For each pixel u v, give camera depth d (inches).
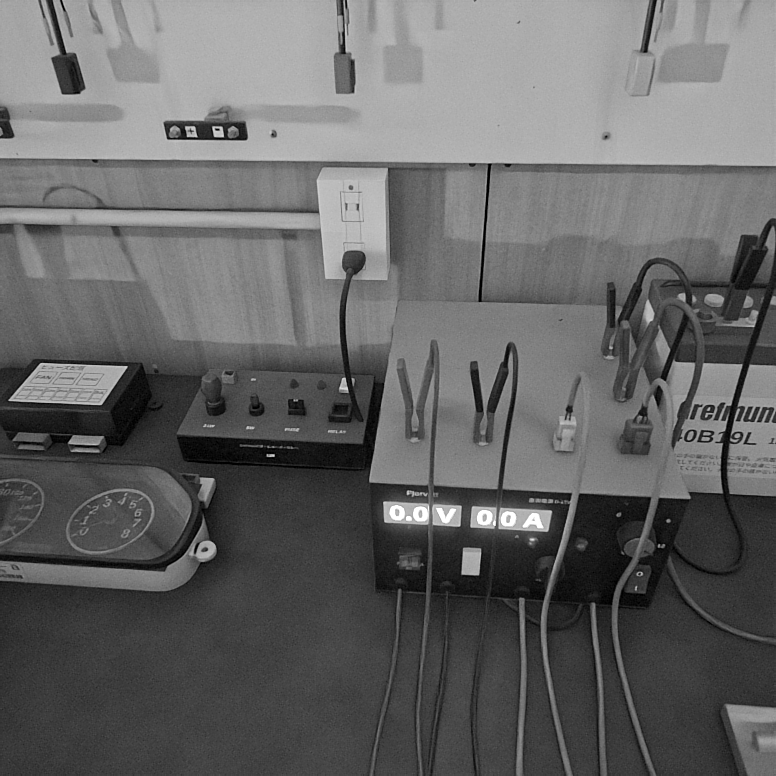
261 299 34.03
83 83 26.52
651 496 20.98
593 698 22.24
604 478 21.61
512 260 31.40
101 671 23.38
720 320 25.13
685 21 24.39
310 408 31.62
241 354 36.32
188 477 29.55
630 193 28.93
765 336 24.91
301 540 27.81
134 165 30.25
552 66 25.72
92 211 31.20
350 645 23.96
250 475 30.91
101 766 20.86
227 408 31.75
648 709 21.91
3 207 32.17
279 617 24.94
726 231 29.58
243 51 26.42
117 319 35.64
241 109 27.81
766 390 25.71
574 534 22.39
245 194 30.61
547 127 27.12
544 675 22.91
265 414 31.33
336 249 30.16
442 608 25.09
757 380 25.47
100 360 37.51
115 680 23.11
